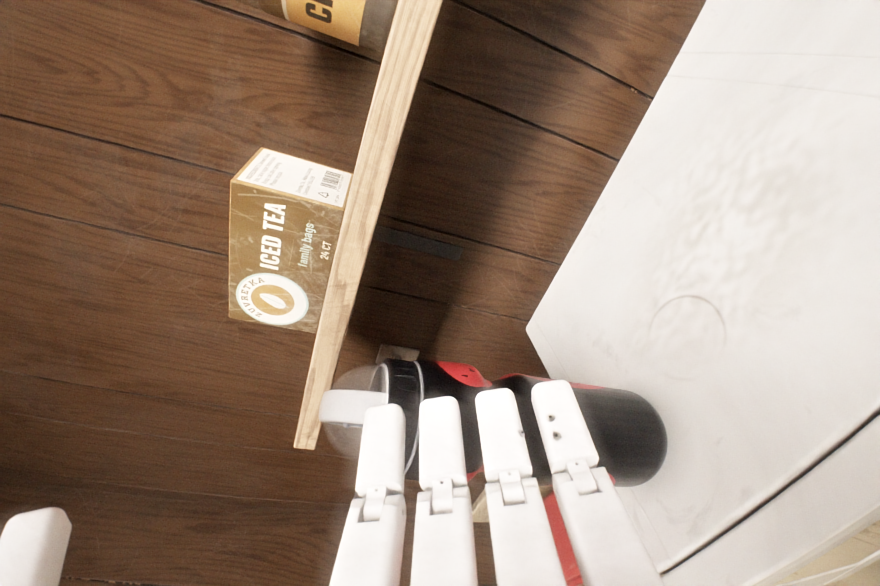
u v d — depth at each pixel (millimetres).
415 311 503
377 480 104
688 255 277
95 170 344
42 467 565
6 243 364
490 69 357
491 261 479
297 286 281
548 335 432
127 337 455
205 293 439
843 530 158
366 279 464
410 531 779
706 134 282
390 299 486
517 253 481
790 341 199
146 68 308
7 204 344
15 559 71
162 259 407
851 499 156
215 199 382
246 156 364
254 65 323
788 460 185
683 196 293
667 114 326
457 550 82
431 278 479
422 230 440
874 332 163
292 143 365
